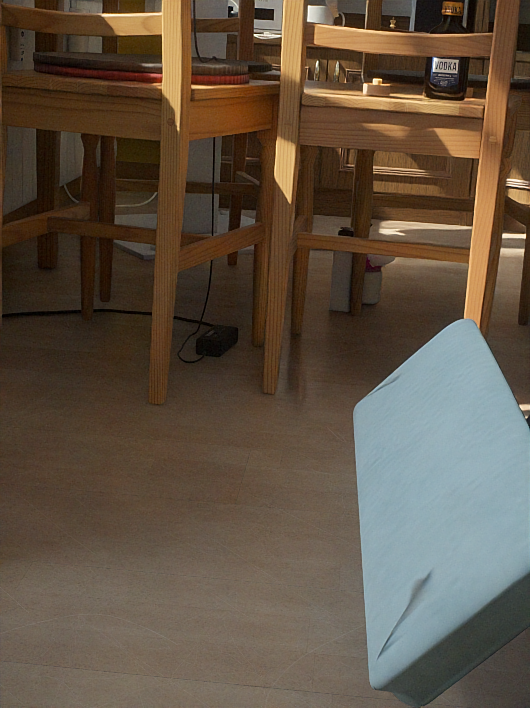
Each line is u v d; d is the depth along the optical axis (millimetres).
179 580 1179
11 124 1706
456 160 3377
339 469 1500
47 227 1924
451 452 953
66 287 2383
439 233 3293
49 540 1249
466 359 1118
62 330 2064
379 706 982
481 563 761
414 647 754
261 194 1959
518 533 754
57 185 2511
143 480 1425
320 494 1417
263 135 1928
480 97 1847
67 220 1908
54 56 1725
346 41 1638
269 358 1769
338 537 1301
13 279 2424
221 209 3470
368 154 2206
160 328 1677
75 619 1091
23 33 2454
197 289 2437
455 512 852
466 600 747
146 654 1039
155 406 1696
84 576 1175
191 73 1710
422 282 2640
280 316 1753
